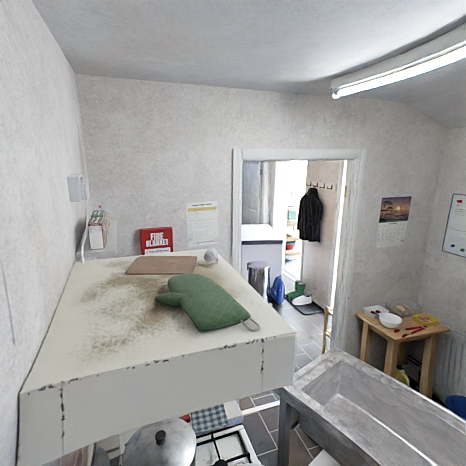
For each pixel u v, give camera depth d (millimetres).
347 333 2707
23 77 662
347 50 1220
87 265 991
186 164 1912
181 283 782
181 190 1939
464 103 2164
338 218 3819
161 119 1805
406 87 1932
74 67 1506
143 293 796
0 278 430
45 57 925
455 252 2538
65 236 917
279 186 5319
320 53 1246
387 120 2324
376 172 2405
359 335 2761
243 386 619
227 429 1399
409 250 2717
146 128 1790
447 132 2535
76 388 506
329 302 4121
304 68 1463
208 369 582
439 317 2723
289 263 6046
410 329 2414
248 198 5947
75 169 1264
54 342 594
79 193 1053
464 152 2444
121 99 1714
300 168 9452
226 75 1597
